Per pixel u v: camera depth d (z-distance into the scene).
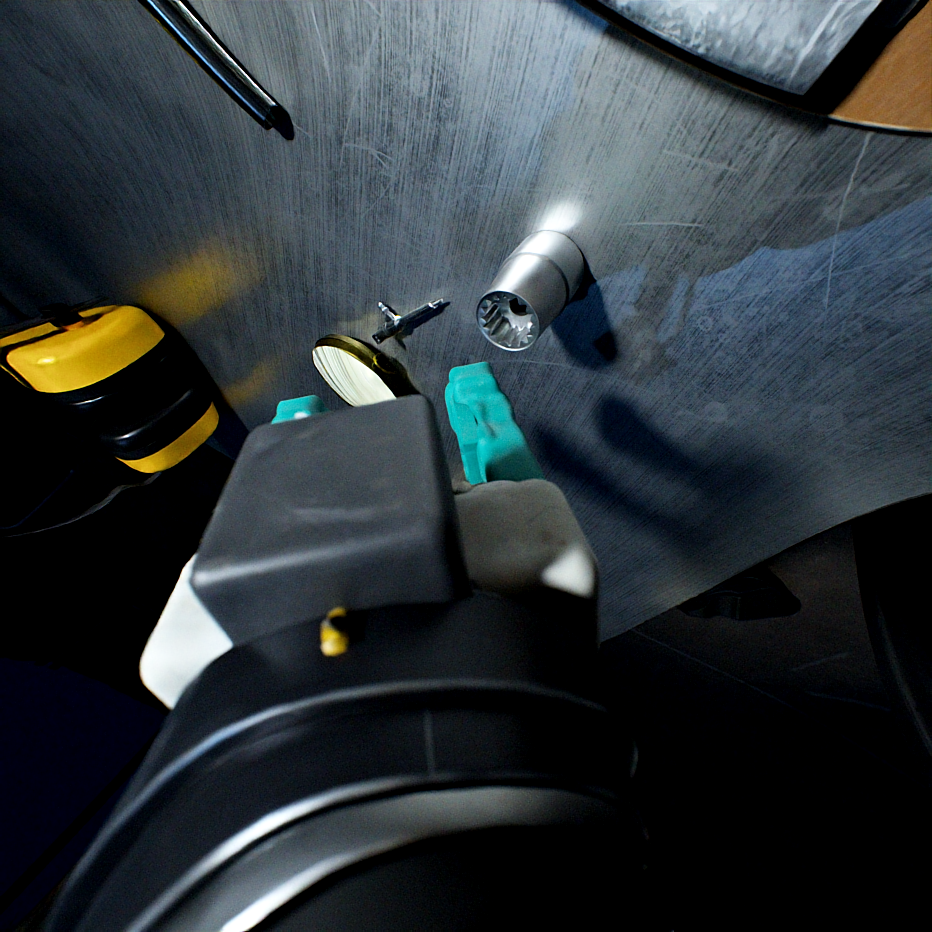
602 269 0.189
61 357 0.325
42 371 0.325
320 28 0.175
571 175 0.169
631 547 0.311
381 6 0.162
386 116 0.184
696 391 0.209
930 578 0.634
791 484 0.220
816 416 0.191
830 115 0.132
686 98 0.141
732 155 0.145
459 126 0.174
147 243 0.316
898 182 0.139
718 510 0.253
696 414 0.217
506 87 0.159
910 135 0.134
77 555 7.656
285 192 0.233
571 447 0.270
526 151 0.170
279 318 0.308
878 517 0.737
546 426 0.267
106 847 0.053
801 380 0.183
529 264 0.171
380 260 0.237
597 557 0.338
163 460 0.393
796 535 0.240
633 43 0.139
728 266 0.167
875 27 0.125
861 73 0.128
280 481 0.064
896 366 0.167
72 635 8.681
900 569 0.667
